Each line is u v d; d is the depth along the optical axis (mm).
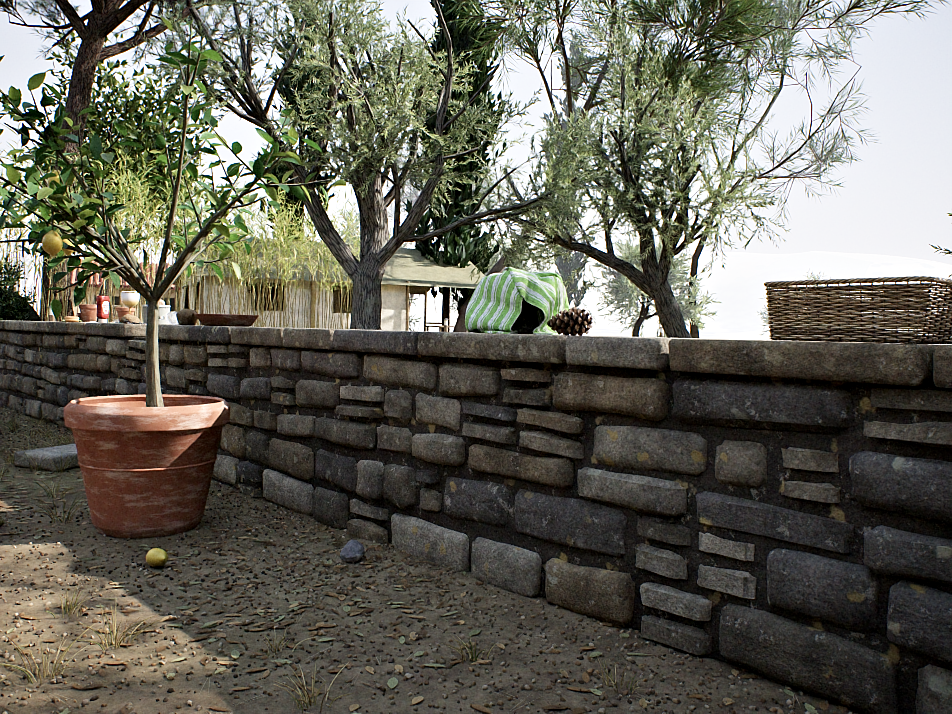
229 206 2876
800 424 1673
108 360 4857
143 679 1675
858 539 1608
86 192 2767
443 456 2501
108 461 2706
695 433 1879
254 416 3456
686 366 1846
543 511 2218
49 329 5703
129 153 22387
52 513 2934
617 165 12276
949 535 1487
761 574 1762
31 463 4014
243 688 1647
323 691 1639
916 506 1493
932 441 1474
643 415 1959
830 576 1616
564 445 2150
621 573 2028
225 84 8733
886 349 1523
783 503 1724
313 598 2194
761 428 1754
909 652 1539
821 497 1637
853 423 1615
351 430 2886
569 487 2170
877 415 1580
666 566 1915
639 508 1963
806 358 1632
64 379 5561
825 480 1657
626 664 1675
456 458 2475
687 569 1901
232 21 20591
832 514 1647
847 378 1575
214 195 2923
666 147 11888
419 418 2632
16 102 2628
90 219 2598
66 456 4009
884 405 1553
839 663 1608
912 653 1535
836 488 1631
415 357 2669
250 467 3477
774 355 1684
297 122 8708
